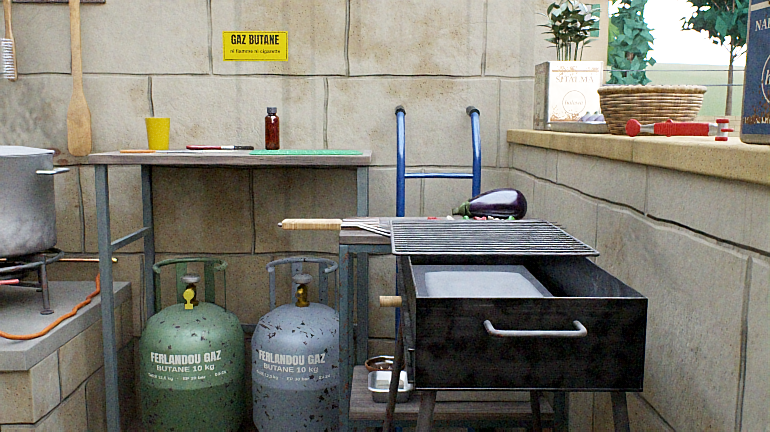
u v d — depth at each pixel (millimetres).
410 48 2157
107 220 1841
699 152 869
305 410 1942
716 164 825
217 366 1961
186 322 1959
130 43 2152
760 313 747
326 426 1970
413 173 2037
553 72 1819
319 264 2128
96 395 1973
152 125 2032
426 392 820
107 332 1873
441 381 796
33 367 1613
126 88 2169
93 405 1953
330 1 2138
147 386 1968
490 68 2166
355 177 2208
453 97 2177
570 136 1458
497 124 2189
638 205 1100
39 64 2158
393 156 2200
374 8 2141
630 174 1136
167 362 1924
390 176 2208
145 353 1960
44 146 2191
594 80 1822
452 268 1339
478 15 2146
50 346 1695
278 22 2145
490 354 792
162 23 2144
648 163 1035
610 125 1313
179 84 2168
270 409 1964
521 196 1643
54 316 1843
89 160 1799
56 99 2172
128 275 2246
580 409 1411
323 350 1939
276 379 1941
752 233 764
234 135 2189
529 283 1212
